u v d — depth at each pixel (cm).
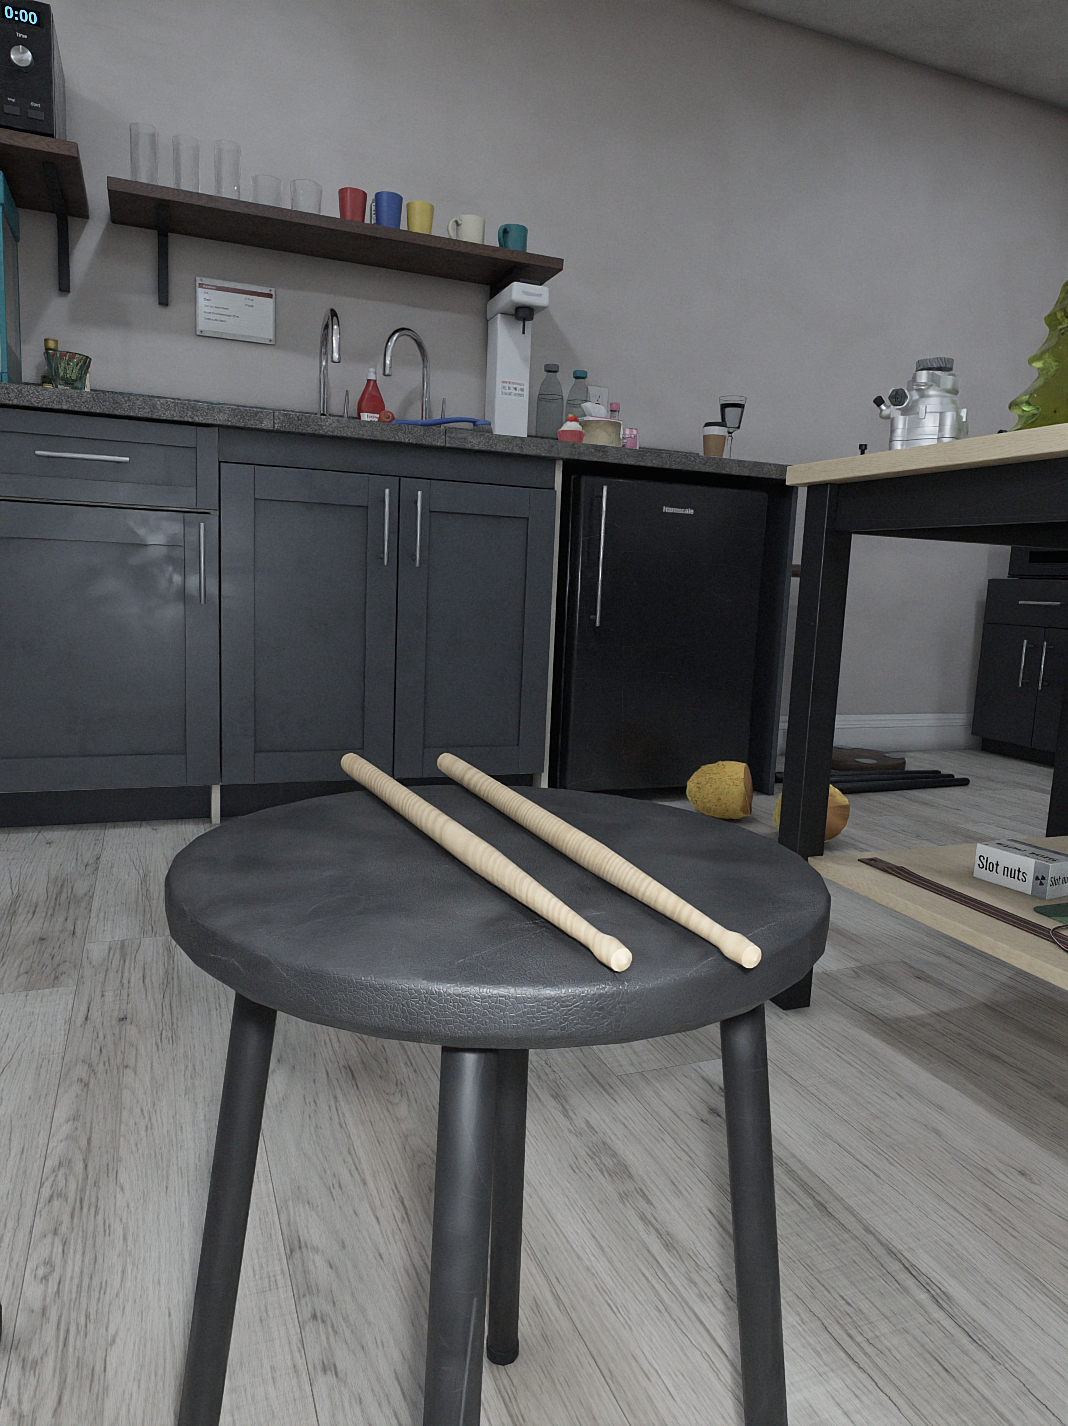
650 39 284.6
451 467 223.1
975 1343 74.4
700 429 310.1
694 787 237.2
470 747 233.3
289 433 208.1
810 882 45.0
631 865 41.8
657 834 52.1
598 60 279.8
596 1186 91.8
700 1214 88.3
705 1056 118.2
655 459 237.8
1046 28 297.3
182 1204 86.6
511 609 232.6
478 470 225.6
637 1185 92.2
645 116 287.6
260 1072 50.0
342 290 263.1
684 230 297.8
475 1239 36.1
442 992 32.6
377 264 262.9
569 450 229.1
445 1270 36.0
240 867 43.2
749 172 303.0
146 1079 107.3
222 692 209.7
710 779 234.3
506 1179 66.1
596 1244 83.7
